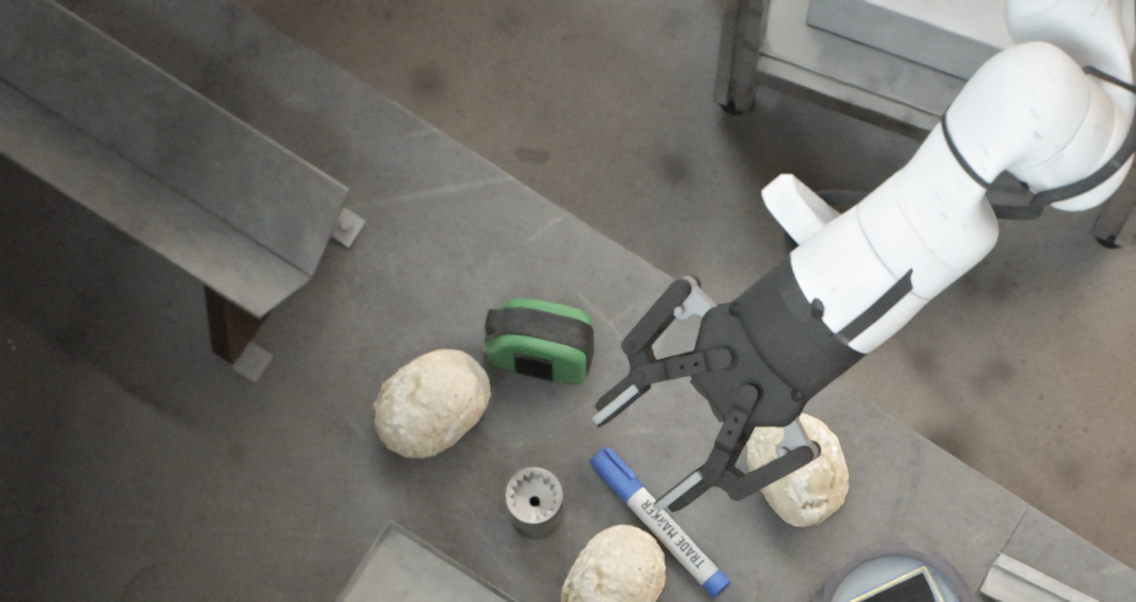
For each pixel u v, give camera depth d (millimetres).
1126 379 2935
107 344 1993
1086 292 2950
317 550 1975
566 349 1945
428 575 1977
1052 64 1547
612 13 2973
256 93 2038
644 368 1686
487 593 1977
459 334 2014
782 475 1676
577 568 1938
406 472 1991
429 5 2960
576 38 2965
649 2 2979
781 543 2001
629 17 2974
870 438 2021
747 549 1998
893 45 2806
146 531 1969
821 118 2967
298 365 2000
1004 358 2929
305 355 2002
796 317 1624
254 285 1898
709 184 2943
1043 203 1583
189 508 1974
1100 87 1583
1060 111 1545
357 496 1985
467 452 1997
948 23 2730
